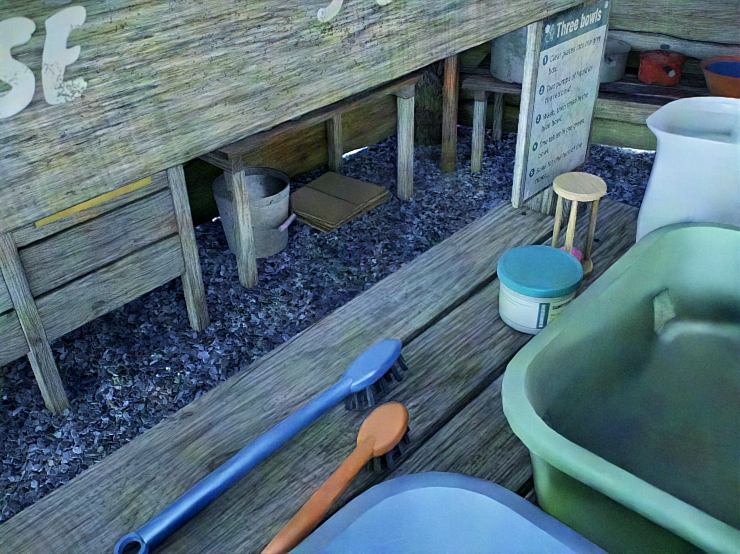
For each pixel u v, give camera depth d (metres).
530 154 0.856
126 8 0.412
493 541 0.446
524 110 0.818
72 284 1.756
